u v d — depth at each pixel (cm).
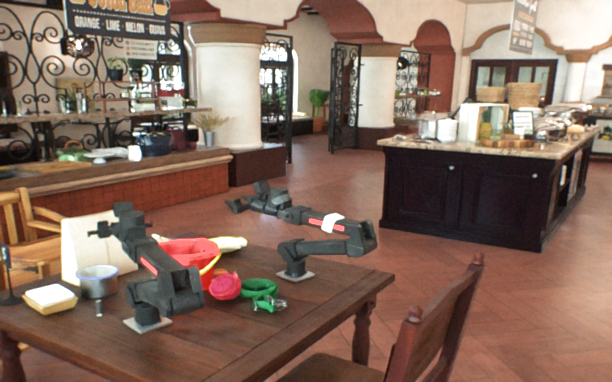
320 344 262.0
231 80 631.7
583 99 1167.5
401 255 396.4
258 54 650.8
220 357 125.2
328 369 165.7
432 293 326.5
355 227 154.9
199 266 159.7
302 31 1238.7
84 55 737.9
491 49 1240.4
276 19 660.3
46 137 479.8
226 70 627.8
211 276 164.1
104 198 471.1
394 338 269.1
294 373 163.3
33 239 242.9
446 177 429.8
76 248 164.1
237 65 629.1
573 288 337.5
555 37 1158.9
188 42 952.9
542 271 367.0
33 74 729.2
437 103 1270.9
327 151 959.1
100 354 125.8
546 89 1202.7
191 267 118.8
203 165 563.8
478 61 1272.7
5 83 697.1
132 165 488.1
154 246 131.4
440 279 349.7
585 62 1137.4
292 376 161.5
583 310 305.1
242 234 444.1
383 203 463.3
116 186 479.6
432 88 1268.8
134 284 135.5
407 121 1043.0
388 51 946.2
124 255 177.2
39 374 232.4
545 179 393.5
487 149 403.5
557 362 248.2
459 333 145.7
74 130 794.8
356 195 599.1
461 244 425.0
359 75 955.1
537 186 397.4
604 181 704.4
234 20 593.6
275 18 658.4
